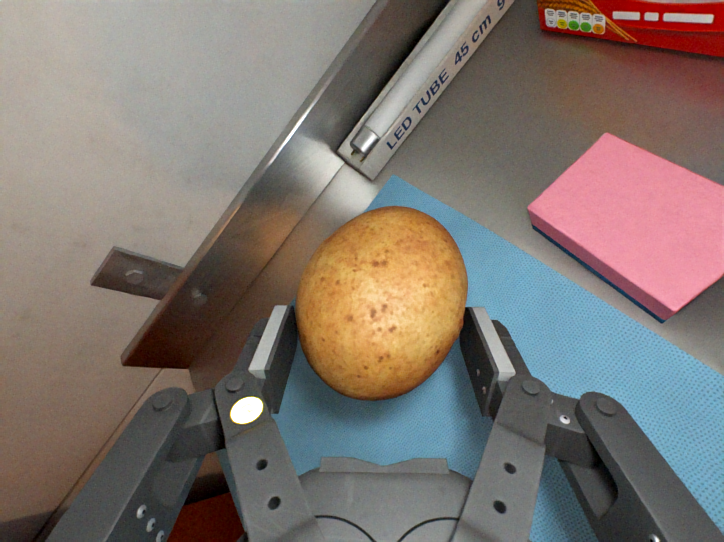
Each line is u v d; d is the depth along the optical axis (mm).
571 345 201
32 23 189
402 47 312
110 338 331
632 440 84
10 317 269
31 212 238
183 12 223
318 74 299
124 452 82
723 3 179
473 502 68
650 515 70
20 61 195
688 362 172
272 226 345
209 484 623
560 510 182
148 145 256
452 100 301
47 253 258
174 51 232
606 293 200
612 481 94
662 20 206
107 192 258
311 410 285
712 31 193
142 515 76
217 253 325
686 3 190
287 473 73
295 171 323
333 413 273
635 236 172
